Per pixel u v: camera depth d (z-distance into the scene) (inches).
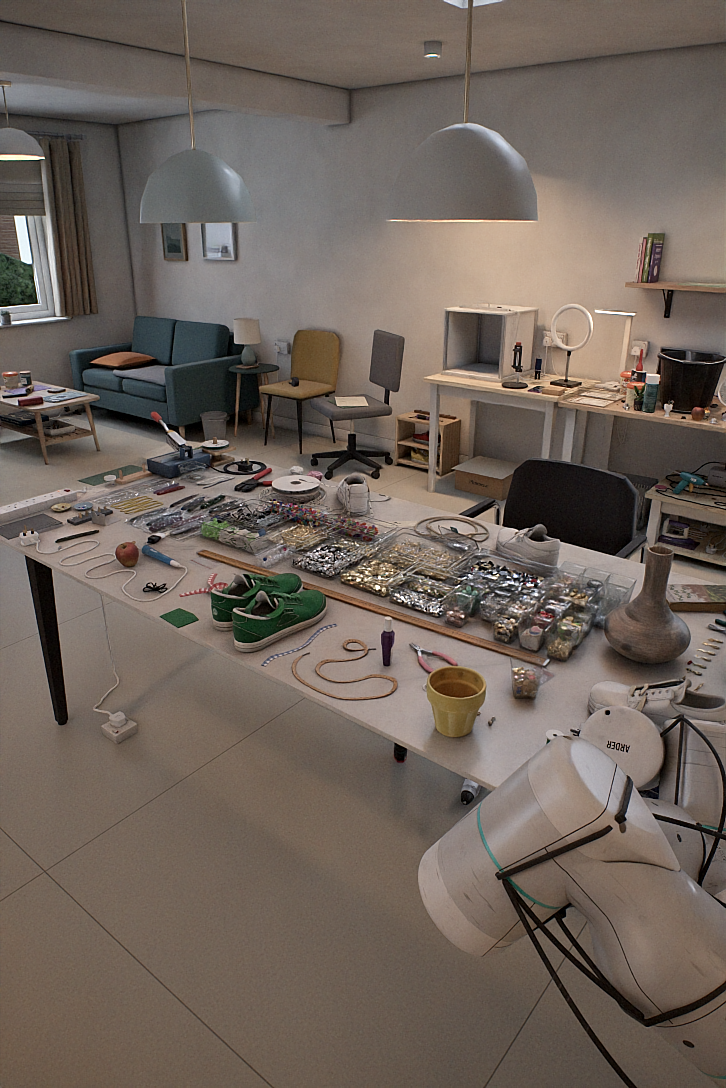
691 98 144.04
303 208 213.18
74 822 83.28
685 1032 19.98
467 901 22.27
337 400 198.63
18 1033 60.87
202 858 78.64
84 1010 62.86
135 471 201.96
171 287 260.66
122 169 257.71
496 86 167.45
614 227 161.12
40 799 86.60
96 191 253.23
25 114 226.56
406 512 90.80
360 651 61.18
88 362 252.72
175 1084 57.32
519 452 193.68
